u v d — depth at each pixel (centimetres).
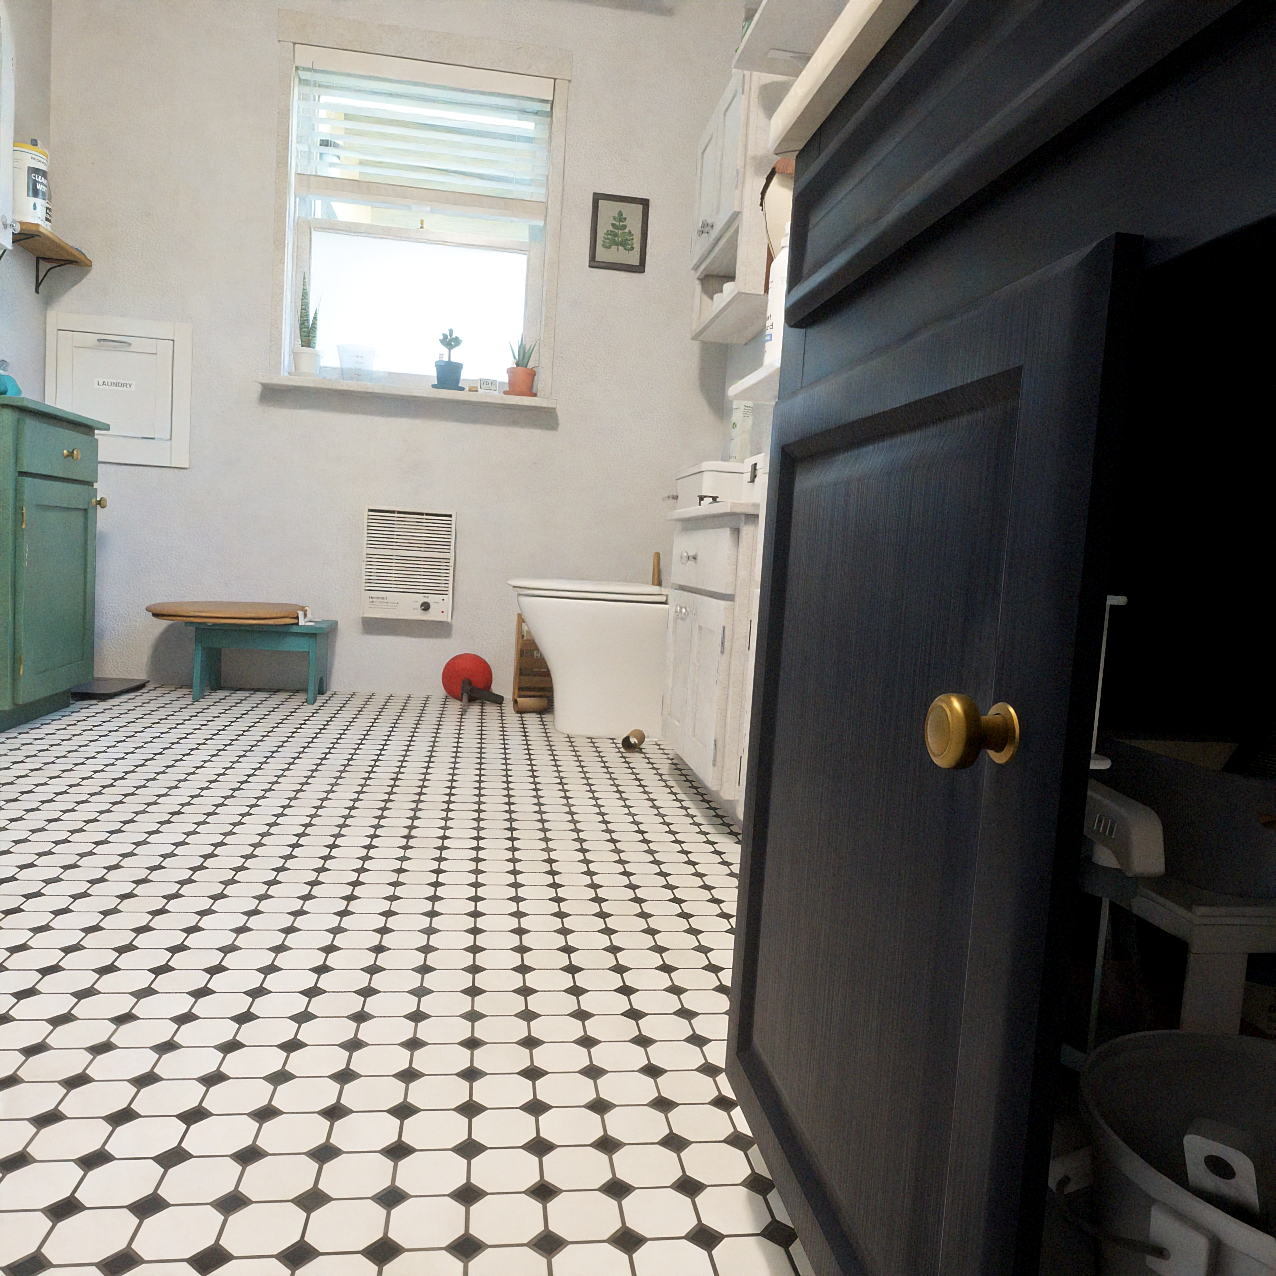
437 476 323.5
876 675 52.0
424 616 318.2
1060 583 36.1
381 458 320.4
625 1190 79.6
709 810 201.6
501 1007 109.8
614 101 321.6
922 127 50.3
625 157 323.6
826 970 57.0
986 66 43.9
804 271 70.5
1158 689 85.4
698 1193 79.8
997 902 38.7
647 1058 100.7
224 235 307.5
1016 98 42.1
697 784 224.1
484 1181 79.6
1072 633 35.9
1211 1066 51.7
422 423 321.3
